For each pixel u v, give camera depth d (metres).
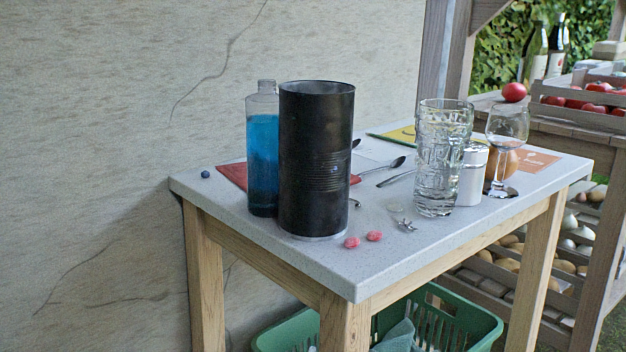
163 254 0.925
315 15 1.019
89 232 0.817
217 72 0.899
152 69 0.815
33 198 0.744
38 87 0.709
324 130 0.605
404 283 0.720
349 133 0.631
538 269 1.086
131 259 0.882
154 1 0.787
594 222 2.169
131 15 0.769
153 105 0.832
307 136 0.607
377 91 1.219
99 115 0.777
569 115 1.338
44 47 0.700
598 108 1.300
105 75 0.766
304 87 0.681
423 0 1.245
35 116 0.716
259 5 0.921
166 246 0.925
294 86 0.673
